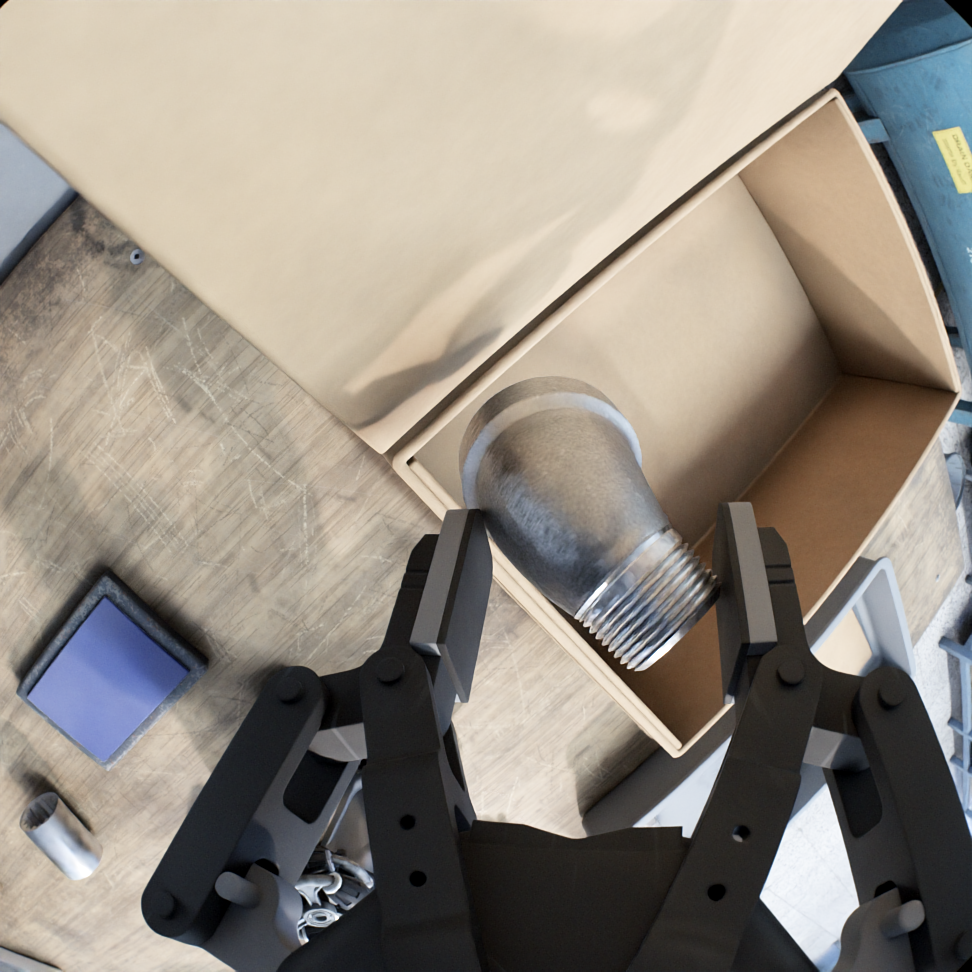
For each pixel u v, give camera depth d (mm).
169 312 252
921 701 74
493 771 368
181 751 303
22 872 284
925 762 66
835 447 332
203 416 269
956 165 798
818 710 84
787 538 313
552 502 116
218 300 51
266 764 91
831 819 2191
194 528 279
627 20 55
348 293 73
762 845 63
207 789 88
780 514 330
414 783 80
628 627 110
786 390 360
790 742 77
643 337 320
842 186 249
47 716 262
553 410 130
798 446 359
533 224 104
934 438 273
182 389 262
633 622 109
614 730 389
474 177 70
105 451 257
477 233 88
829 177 252
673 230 310
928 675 2148
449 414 191
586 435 123
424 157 57
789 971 51
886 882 64
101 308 240
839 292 316
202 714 302
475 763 362
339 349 87
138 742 294
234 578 291
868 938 54
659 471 343
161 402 261
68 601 265
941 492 458
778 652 89
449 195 69
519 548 122
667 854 70
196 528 280
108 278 237
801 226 302
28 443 242
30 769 275
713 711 266
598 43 57
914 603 483
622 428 136
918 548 463
